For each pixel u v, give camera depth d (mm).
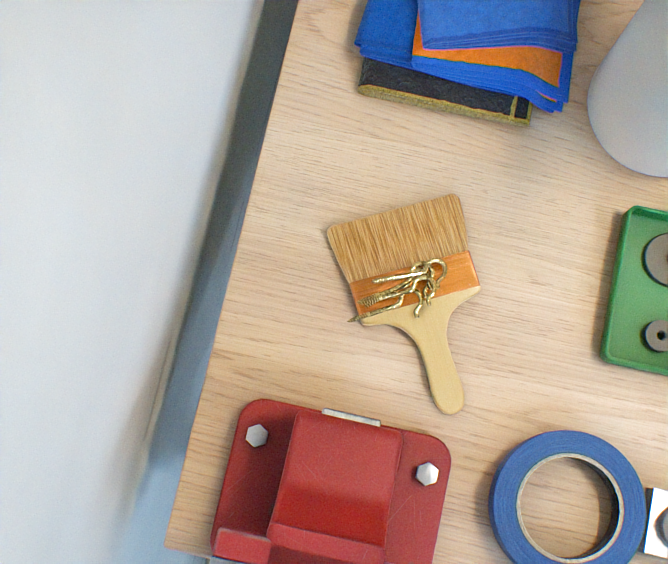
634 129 746
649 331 776
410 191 806
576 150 815
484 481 761
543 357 781
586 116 821
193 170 750
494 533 748
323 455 691
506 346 782
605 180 811
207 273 935
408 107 820
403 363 778
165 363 815
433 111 820
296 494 677
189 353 933
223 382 772
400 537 738
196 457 760
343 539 629
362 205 802
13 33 353
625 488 740
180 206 730
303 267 791
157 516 961
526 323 786
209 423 766
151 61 554
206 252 901
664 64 665
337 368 776
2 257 391
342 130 815
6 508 469
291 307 785
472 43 796
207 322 1008
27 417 470
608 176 812
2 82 352
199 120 730
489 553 751
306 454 691
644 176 812
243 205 1086
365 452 693
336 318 784
